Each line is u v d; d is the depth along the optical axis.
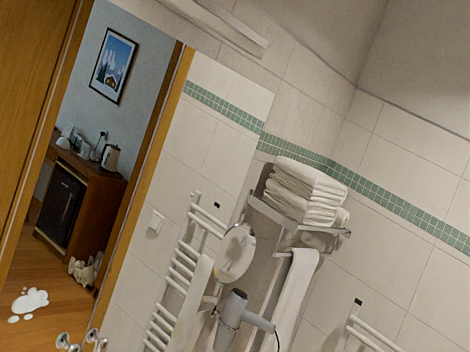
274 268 2.448
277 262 2.452
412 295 2.291
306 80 2.087
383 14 2.461
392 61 2.423
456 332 2.195
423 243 2.286
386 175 2.386
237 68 1.706
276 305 2.096
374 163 2.416
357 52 2.384
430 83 2.334
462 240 2.212
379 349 2.243
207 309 2.085
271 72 1.871
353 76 2.437
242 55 1.704
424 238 2.286
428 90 2.336
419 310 2.272
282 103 2.002
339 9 2.120
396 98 2.400
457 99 2.275
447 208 2.251
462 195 2.227
